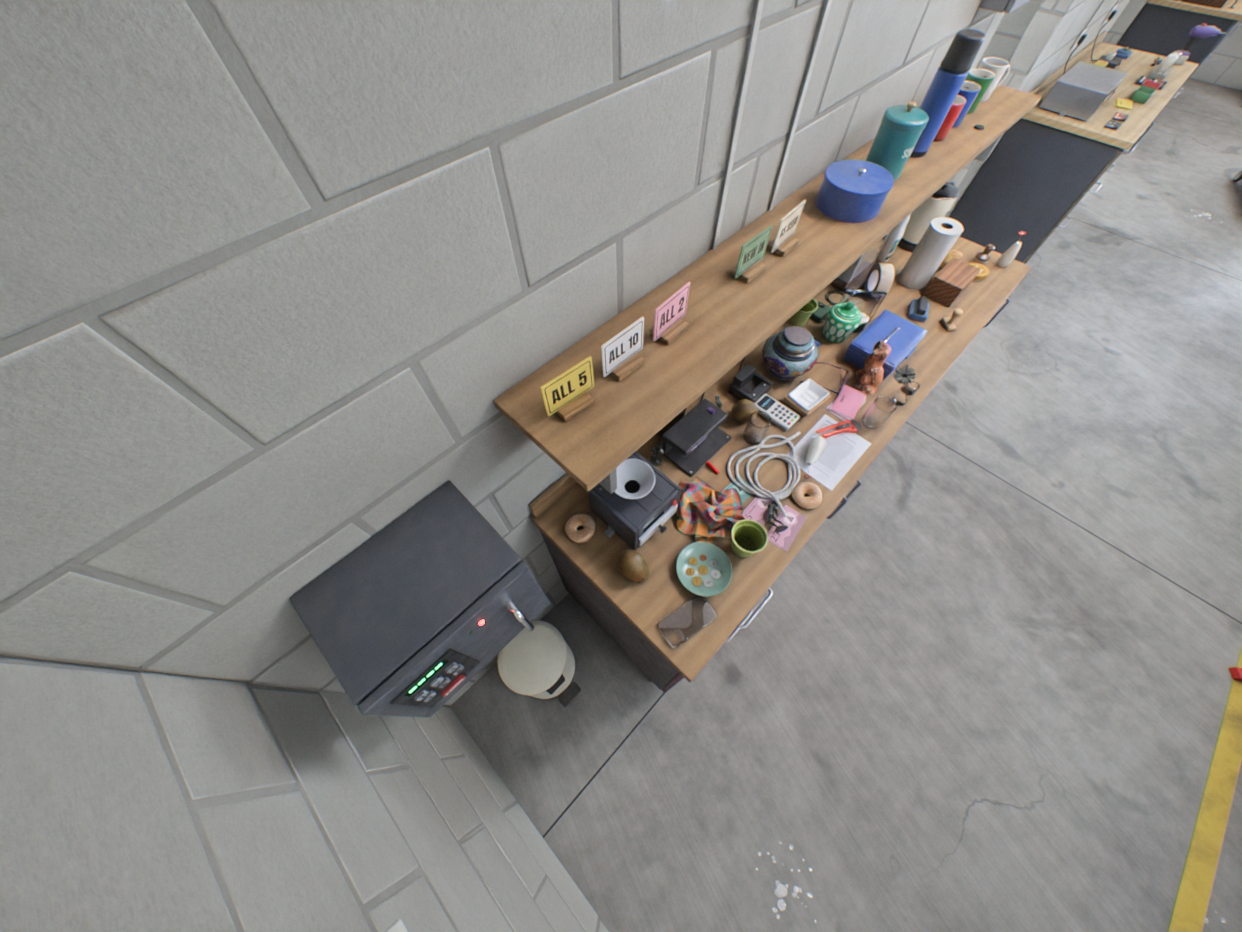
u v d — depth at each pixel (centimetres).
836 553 214.2
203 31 34.5
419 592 78.2
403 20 42.5
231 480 58.0
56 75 31.1
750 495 130.1
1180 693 182.5
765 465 135.4
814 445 133.8
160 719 62.9
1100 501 227.7
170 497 53.8
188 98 36.0
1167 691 182.9
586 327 92.5
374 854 79.3
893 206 117.7
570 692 180.1
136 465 49.1
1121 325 294.2
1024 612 199.5
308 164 43.9
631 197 78.7
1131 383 268.3
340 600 77.5
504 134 56.1
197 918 48.3
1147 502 227.3
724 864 155.9
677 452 136.8
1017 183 280.1
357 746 100.6
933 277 181.0
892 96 130.1
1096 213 361.5
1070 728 176.4
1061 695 182.4
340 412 63.3
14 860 39.6
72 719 52.6
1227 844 157.9
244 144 39.9
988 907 149.8
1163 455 241.8
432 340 67.0
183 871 50.6
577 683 185.7
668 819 162.4
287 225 45.8
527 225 66.6
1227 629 195.3
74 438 43.9
